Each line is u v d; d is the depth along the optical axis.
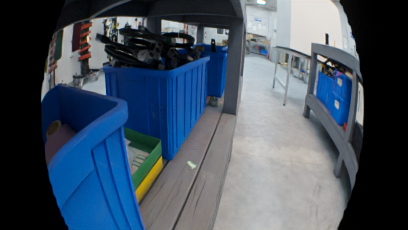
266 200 0.801
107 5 0.427
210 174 0.548
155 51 0.504
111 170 0.184
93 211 0.143
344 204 0.491
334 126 1.011
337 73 0.932
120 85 0.564
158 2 0.891
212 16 1.425
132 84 0.542
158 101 0.519
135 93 0.549
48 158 0.138
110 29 3.140
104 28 2.974
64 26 0.315
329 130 1.108
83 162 0.122
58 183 0.072
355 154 0.530
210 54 1.143
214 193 0.475
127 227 0.223
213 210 0.425
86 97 0.233
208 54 1.144
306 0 1.596
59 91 0.307
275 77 2.899
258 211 0.741
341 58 0.837
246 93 2.521
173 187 0.483
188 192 0.477
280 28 2.441
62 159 0.087
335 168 0.864
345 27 2.561
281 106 2.162
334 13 1.380
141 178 0.415
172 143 0.568
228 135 0.780
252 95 2.462
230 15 0.798
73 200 0.105
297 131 1.527
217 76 1.180
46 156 0.137
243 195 0.845
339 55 0.875
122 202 0.206
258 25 12.164
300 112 2.032
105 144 0.172
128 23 3.971
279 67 6.693
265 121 1.694
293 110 2.071
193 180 0.522
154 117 0.549
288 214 0.689
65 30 1.772
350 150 0.625
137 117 0.576
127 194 0.228
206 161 0.607
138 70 0.500
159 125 0.544
